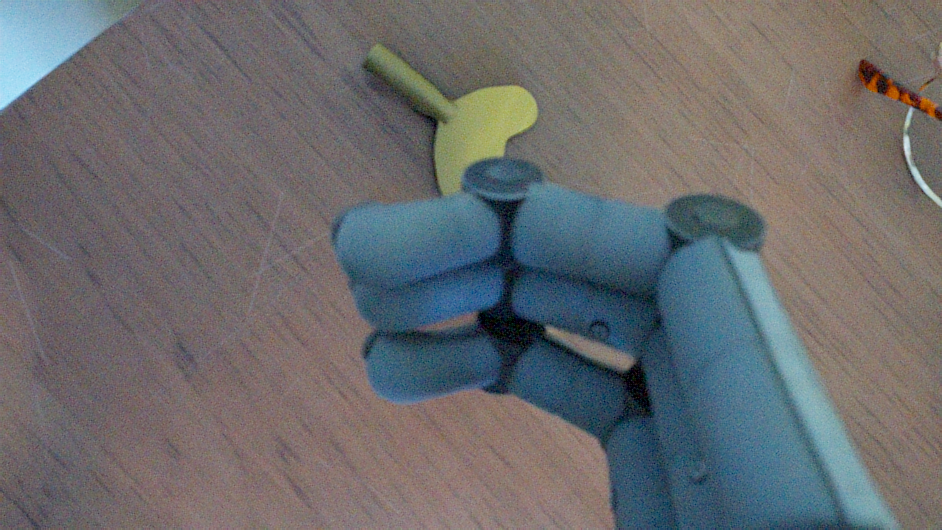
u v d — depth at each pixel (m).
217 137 0.186
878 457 0.205
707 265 0.092
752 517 0.065
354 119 0.192
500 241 0.112
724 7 0.215
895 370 0.209
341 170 0.190
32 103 0.180
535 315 0.124
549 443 0.190
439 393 0.126
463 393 0.188
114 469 0.173
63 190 0.178
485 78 0.200
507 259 0.114
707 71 0.211
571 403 0.126
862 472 0.068
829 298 0.209
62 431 0.172
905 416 0.208
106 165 0.181
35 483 0.169
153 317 0.178
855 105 0.218
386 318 0.115
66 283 0.176
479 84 0.199
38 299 0.174
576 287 0.119
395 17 0.198
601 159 0.202
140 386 0.176
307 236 0.187
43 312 0.174
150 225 0.181
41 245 0.176
